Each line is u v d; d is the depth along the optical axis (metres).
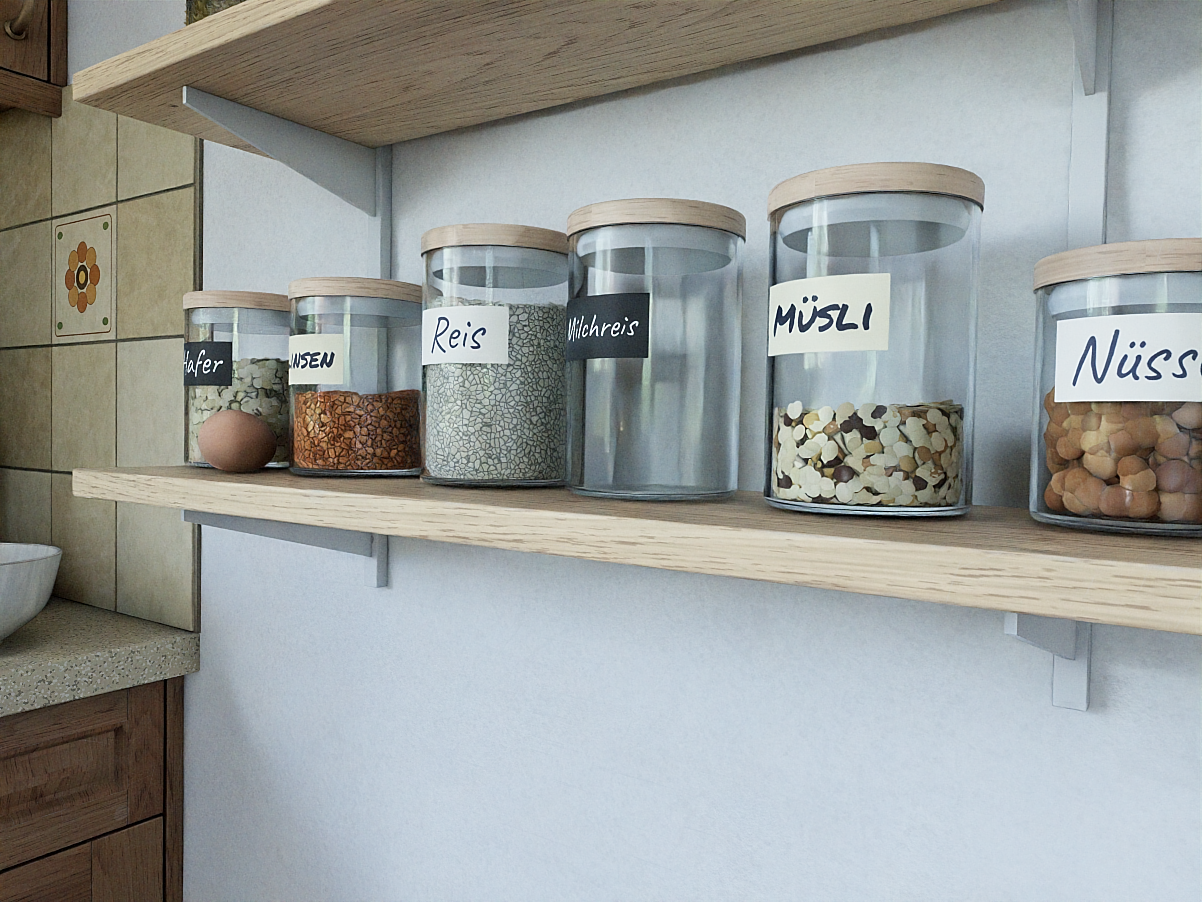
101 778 0.864
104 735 0.865
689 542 0.355
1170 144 0.432
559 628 0.647
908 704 0.506
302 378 0.583
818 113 0.532
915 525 0.363
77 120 1.019
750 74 0.556
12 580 0.798
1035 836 0.470
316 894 0.807
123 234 0.966
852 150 0.520
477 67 0.558
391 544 0.745
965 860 0.490
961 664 0.490
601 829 0.628
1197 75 0.426
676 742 0.593
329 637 0.792
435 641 0.718
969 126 0.484
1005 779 0.478
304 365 0.582
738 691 0.566
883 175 0.371
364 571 0.745
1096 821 0.454
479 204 0.685
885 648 0.513
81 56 1.027
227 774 0.883
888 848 0.514
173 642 0.882
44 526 1.078
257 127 0.640
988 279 0.479
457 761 0.706
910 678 0.506
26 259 1.094
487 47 0.528
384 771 0.754
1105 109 0.436
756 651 0.559
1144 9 0.437
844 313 0.378
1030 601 0.285
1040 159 0.464
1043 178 0.464
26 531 1.105
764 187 0.552
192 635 0.899
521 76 0.571
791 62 0.541
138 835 0.888
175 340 0.911
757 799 0.560
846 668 0.527
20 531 1.114
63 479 1.049
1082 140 0.442
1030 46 0.466
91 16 1.013
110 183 0.980
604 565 0.624
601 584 0.625
